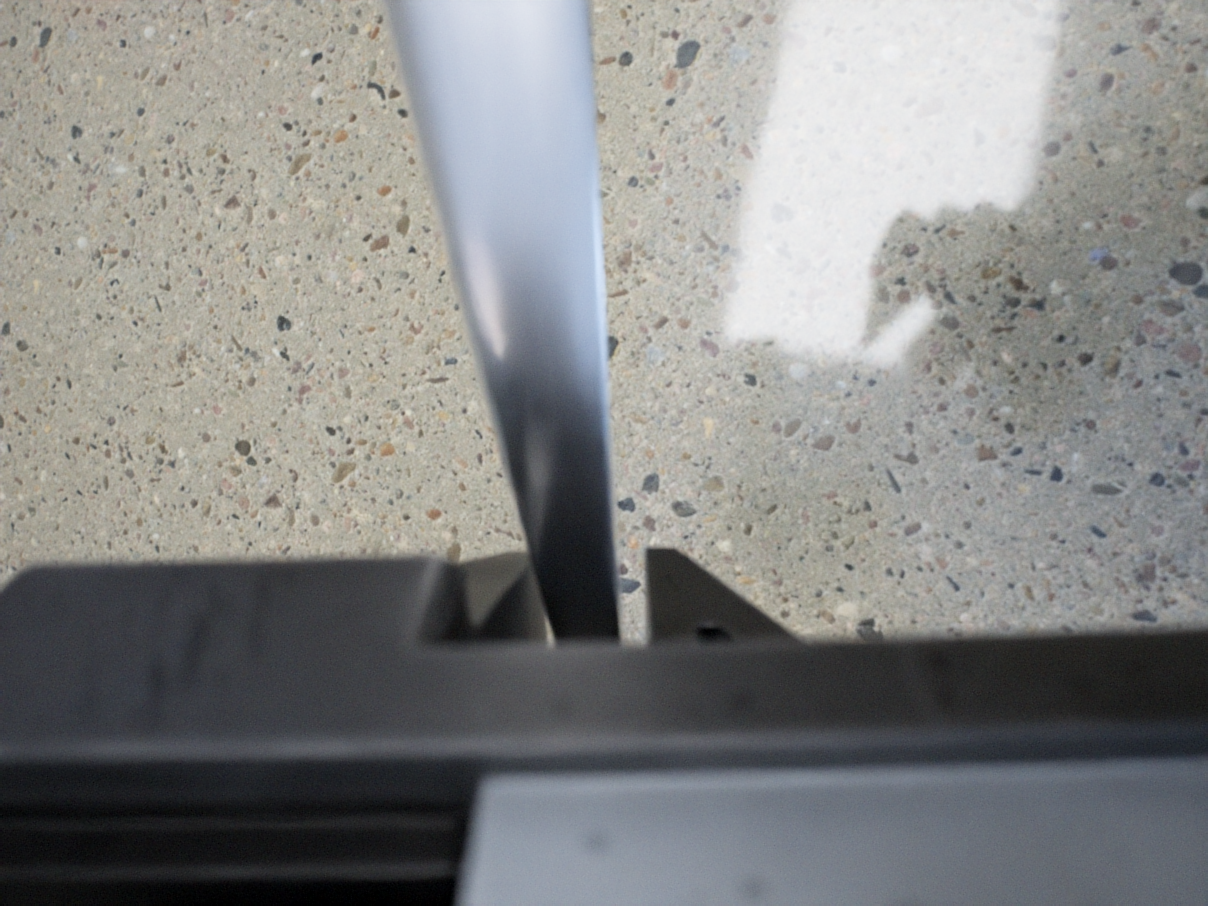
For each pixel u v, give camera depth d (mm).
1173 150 195
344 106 273
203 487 290
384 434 266
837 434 220
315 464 274
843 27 220
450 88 63
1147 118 197
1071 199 202
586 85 64
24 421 320
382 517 266
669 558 91
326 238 274
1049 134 204
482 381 73
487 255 68
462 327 257
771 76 227
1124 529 197
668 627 79
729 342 230
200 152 293
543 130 64
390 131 267
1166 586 194
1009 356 206
